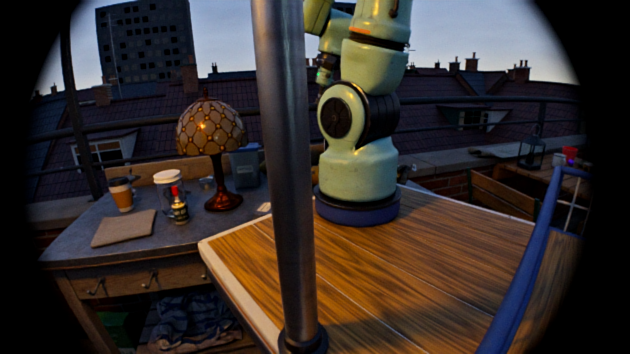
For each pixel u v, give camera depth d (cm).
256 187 89.9
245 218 68.2
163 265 60.5
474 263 32.7
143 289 61.1
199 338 91.2
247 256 37.5
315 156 112.7
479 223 42.3
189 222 67.4
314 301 20.9
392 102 41.9
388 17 33.1
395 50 35.6
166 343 84.8
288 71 14.3
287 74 14.3
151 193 89.2
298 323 20.9
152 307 108.1
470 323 23.9
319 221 46.4
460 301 26.9
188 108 64.1
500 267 31.3
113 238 58.0
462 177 145.2
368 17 34.3
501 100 154.9
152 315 103.6
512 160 149.8
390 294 29.1
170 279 62.2
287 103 14.8
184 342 86.1
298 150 16.0
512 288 13.9
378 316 26.2
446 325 24.2
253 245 40.2
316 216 48.3
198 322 99.7
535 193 168.2
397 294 29.0
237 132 66.1
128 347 97.4
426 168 132.7
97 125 102.4
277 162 16.1
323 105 42.5
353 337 24.0
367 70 36.7
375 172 41.3
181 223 66.1
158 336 84.5
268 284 31.8
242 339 93.2
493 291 27.6
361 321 25.8
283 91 14.6
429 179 138.8
